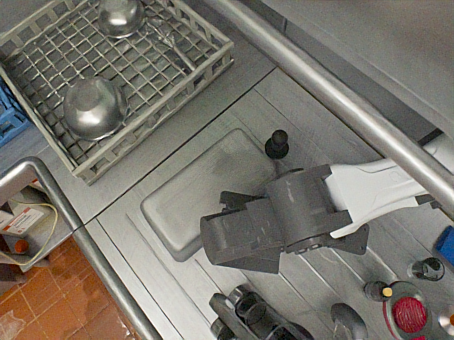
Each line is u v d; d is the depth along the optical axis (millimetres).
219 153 799
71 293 1570
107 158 868
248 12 294
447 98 226
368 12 237
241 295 682
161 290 774
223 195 563
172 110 942
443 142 415
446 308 680
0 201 943
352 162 853
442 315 675
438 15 198
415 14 210
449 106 229
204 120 948
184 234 729
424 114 238
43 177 901
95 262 799
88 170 842
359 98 250
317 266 762
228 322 659
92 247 817
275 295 746
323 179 399
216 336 673
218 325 681
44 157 946
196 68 907
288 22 821
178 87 886
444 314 674
